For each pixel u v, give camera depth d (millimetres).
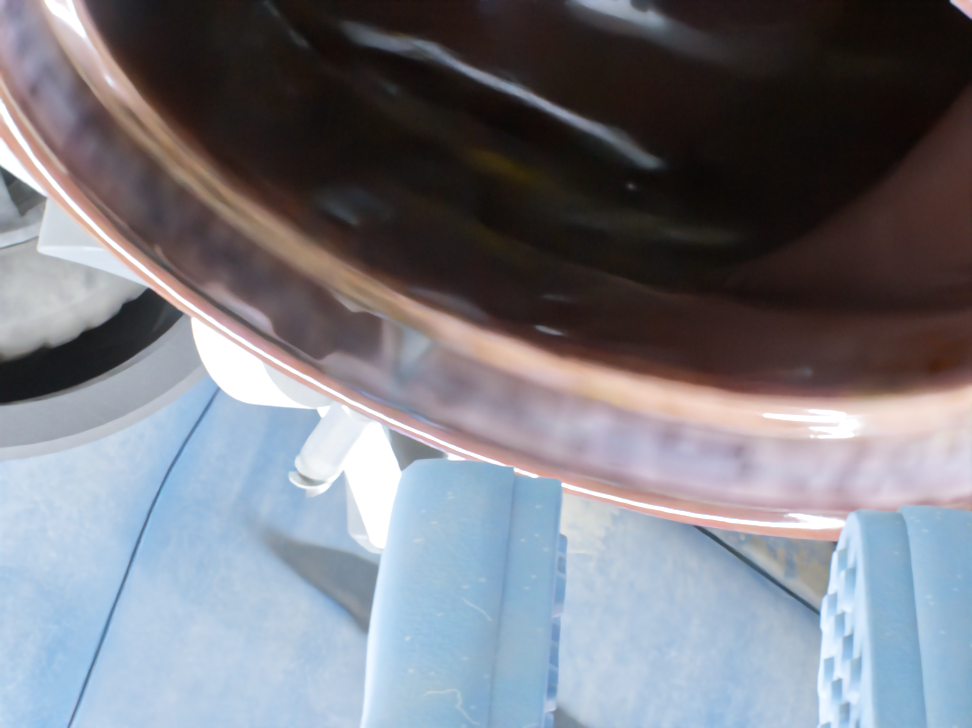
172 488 1872
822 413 277
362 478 585
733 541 2316
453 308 294
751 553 2331
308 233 288
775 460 281
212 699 1871
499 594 136
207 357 536
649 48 334
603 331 296
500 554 138
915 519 144
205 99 281
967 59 320
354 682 1957
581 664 2150
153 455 1859
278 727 1907
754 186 322
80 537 1812
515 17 332
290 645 1922
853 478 273
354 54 316
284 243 287
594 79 331
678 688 2220
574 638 2148
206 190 281
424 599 135
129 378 1842
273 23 306
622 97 331
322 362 289
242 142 285
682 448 288
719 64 333
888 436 272
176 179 279
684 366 291
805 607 2364
